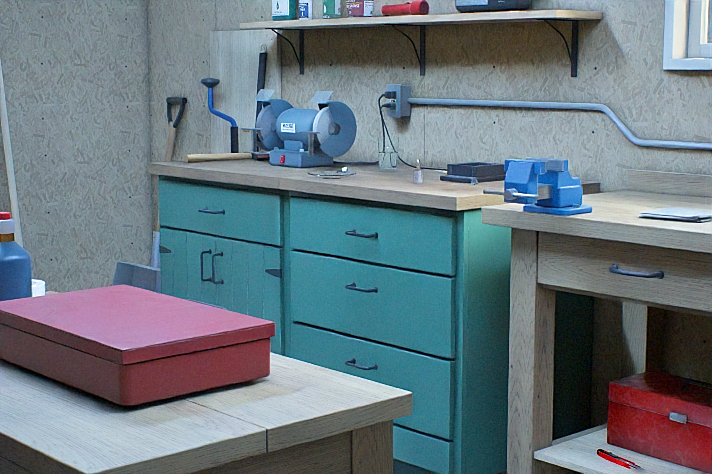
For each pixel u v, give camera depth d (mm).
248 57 4876
